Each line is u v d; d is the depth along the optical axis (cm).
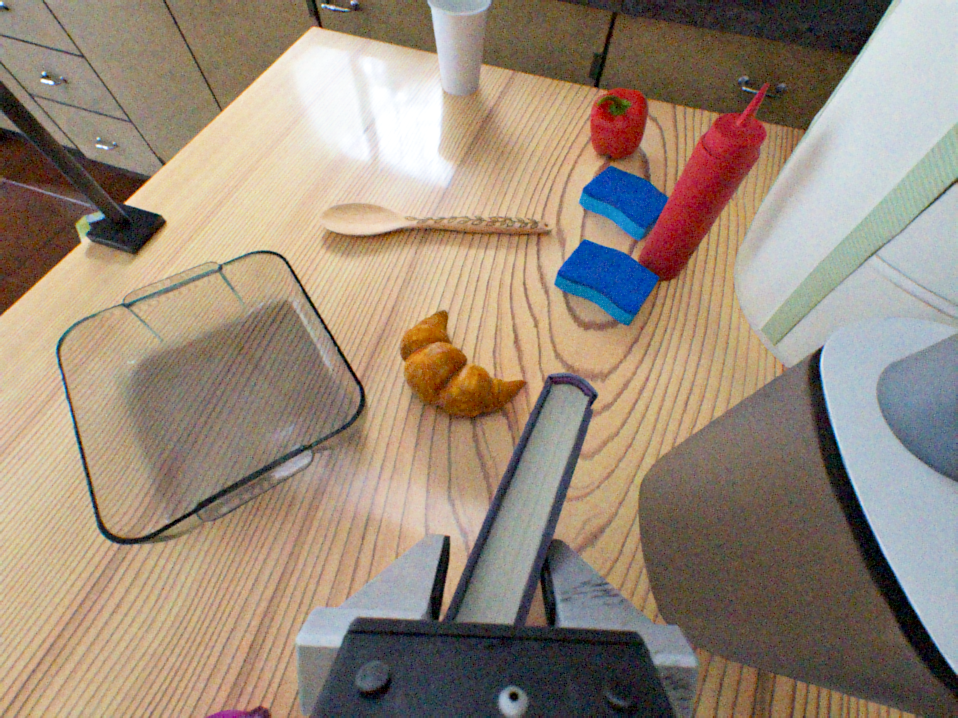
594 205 54.0
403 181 56.9
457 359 38.7
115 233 49.3
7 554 34.4
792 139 63.7
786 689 31.7
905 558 13.9
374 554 35.1
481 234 52.7
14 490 36.7
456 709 7.2
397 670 7.9
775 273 42.0
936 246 29.1
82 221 155.9
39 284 47.0
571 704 7.4
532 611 33.5
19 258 148.1
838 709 31.2
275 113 63.0
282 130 61.2
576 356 44.7
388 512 36.7
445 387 38.2
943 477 15.3
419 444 39.7
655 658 9.9
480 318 46.7
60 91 132.1
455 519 36.6
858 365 17.4
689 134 63.7
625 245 52.6
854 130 32.5
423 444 39.7
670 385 43.4
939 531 14.4
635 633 8.9
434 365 37.7
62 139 153.0
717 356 45.3
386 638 8.6
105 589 33.4
